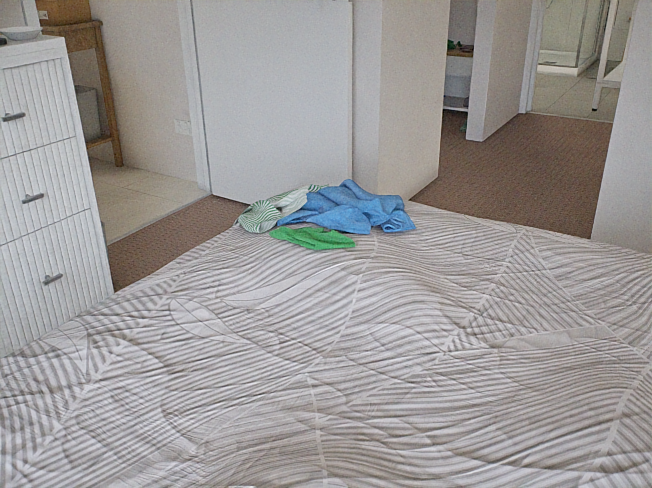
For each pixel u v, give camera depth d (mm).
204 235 2805
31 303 1855
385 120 2715
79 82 3586
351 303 1097
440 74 3132
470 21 4520
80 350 1008
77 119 1830
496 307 1119
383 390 919
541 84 5388
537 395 880
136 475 789
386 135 2757
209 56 2863
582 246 1329
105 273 2065
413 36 2765
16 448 834
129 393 934
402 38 2676
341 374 957
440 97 3202
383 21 2496
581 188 3250
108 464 808
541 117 4463
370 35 2532
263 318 1105
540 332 1046
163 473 789
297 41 2568
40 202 1802
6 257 1750
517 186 3287
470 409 872
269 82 2729
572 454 738
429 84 3041
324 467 725
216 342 1046
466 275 1230
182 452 820
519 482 731
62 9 3111
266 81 2736
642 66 2070
